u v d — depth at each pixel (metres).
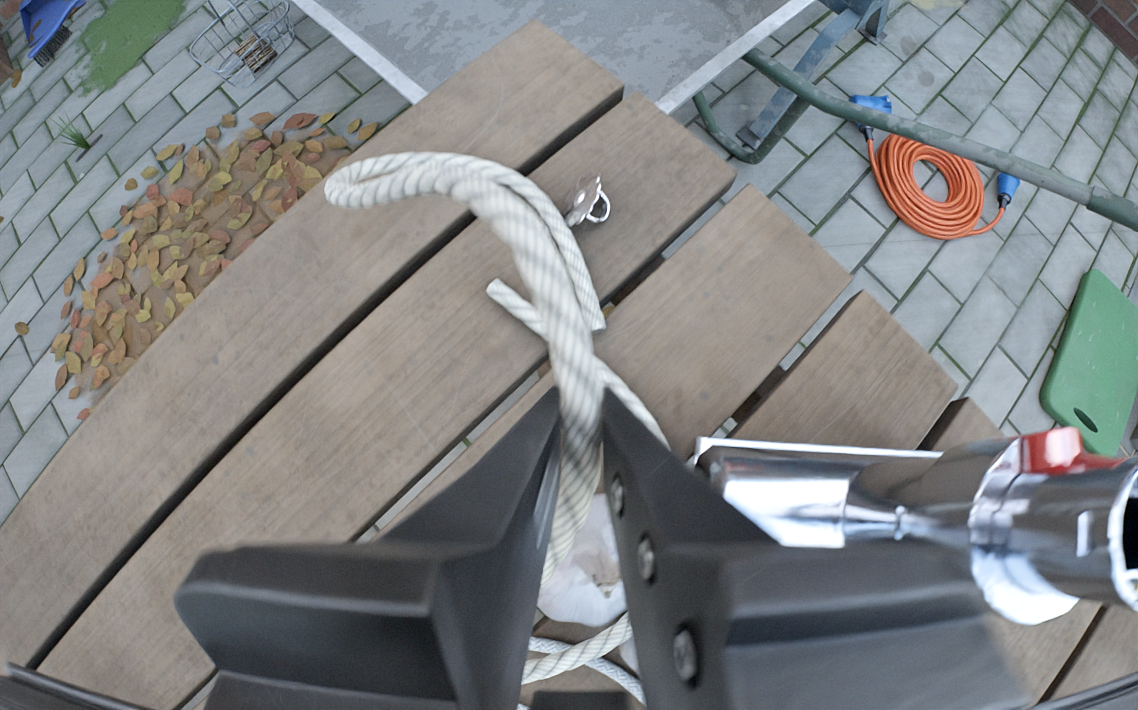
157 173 1.123
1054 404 0.966
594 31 0.781
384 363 0.277
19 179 1.134
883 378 0.275
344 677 0.053
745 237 0.291
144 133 1.149
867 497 0.198
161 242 1.070
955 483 0.142
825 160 1.118
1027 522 0.114
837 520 0.213
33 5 1.269
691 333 0.280
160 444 0.267
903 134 0.705
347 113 1.144
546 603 0.216
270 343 0.279
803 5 0.490
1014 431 0.992
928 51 1.198
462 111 0.309
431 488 0.264
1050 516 0.107
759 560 0.051
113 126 1.159
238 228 1.077
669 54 0.772
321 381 0.275
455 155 0.290
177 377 0.275
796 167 1.117
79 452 0.266
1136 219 0.514
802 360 0.278
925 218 1.046
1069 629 0.242
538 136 0.305
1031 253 1.076
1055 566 0.106
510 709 0.085
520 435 0.102
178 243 1.069
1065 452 0.122
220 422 0.270
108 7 1.270
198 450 0.267
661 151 0.302
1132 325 1.004
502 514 0.078
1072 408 0.963
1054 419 0.989
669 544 0.072
